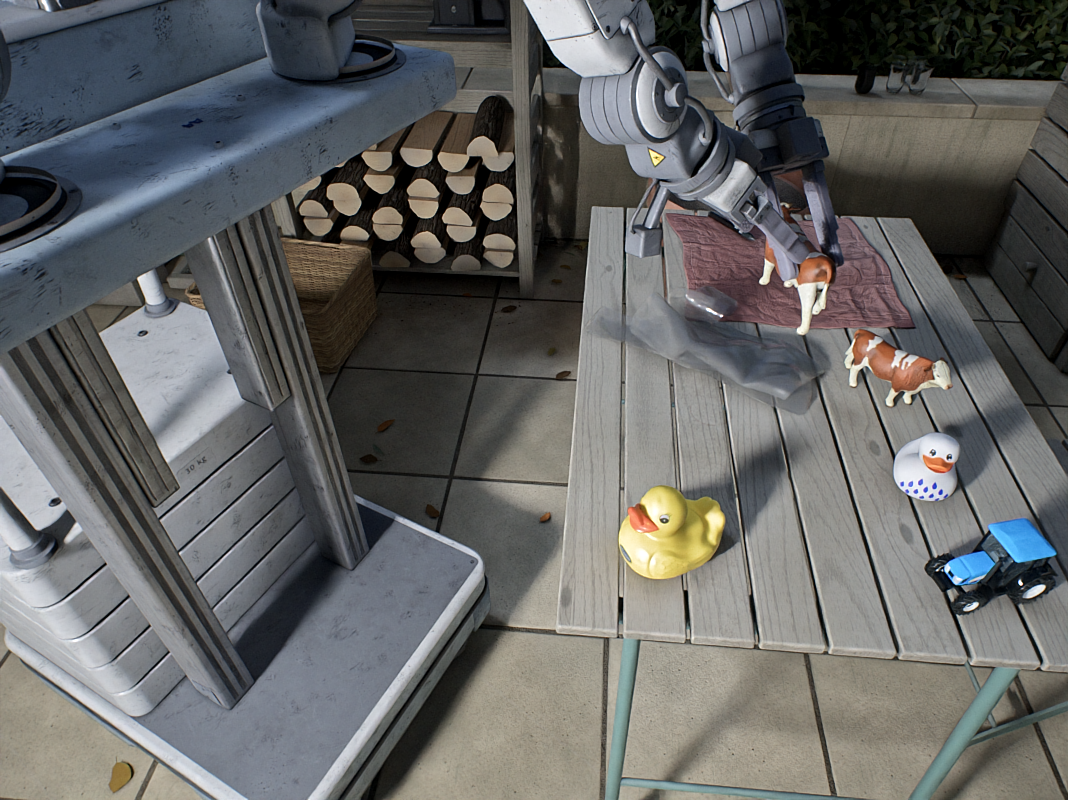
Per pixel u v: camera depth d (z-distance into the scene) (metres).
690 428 0.914
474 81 2.407
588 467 0.864
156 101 0.633
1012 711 1.364
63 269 0.454
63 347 0.714
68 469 0.758
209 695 1.134
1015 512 0.812
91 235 0.464
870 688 1.398
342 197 2.221
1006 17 2.479
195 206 0.524
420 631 1.246
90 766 1.293
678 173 0.562
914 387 0.903
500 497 1.761
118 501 0.826
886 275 1.181
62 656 1.082
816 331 1.069
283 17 0.635
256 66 0.704
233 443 1.112
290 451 1.156
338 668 1.196
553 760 1.299
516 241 2.316
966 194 2.463
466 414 1.988
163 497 0.886
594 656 1.449
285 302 0.962
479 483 1.795
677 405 0.947
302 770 1.075
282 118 0.602
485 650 1.459
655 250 0.613
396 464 1.846
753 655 1.451
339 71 0.670
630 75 0.498
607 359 1.019
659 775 1.280
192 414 1.081
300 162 0.600
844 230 1.295
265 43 0.664
